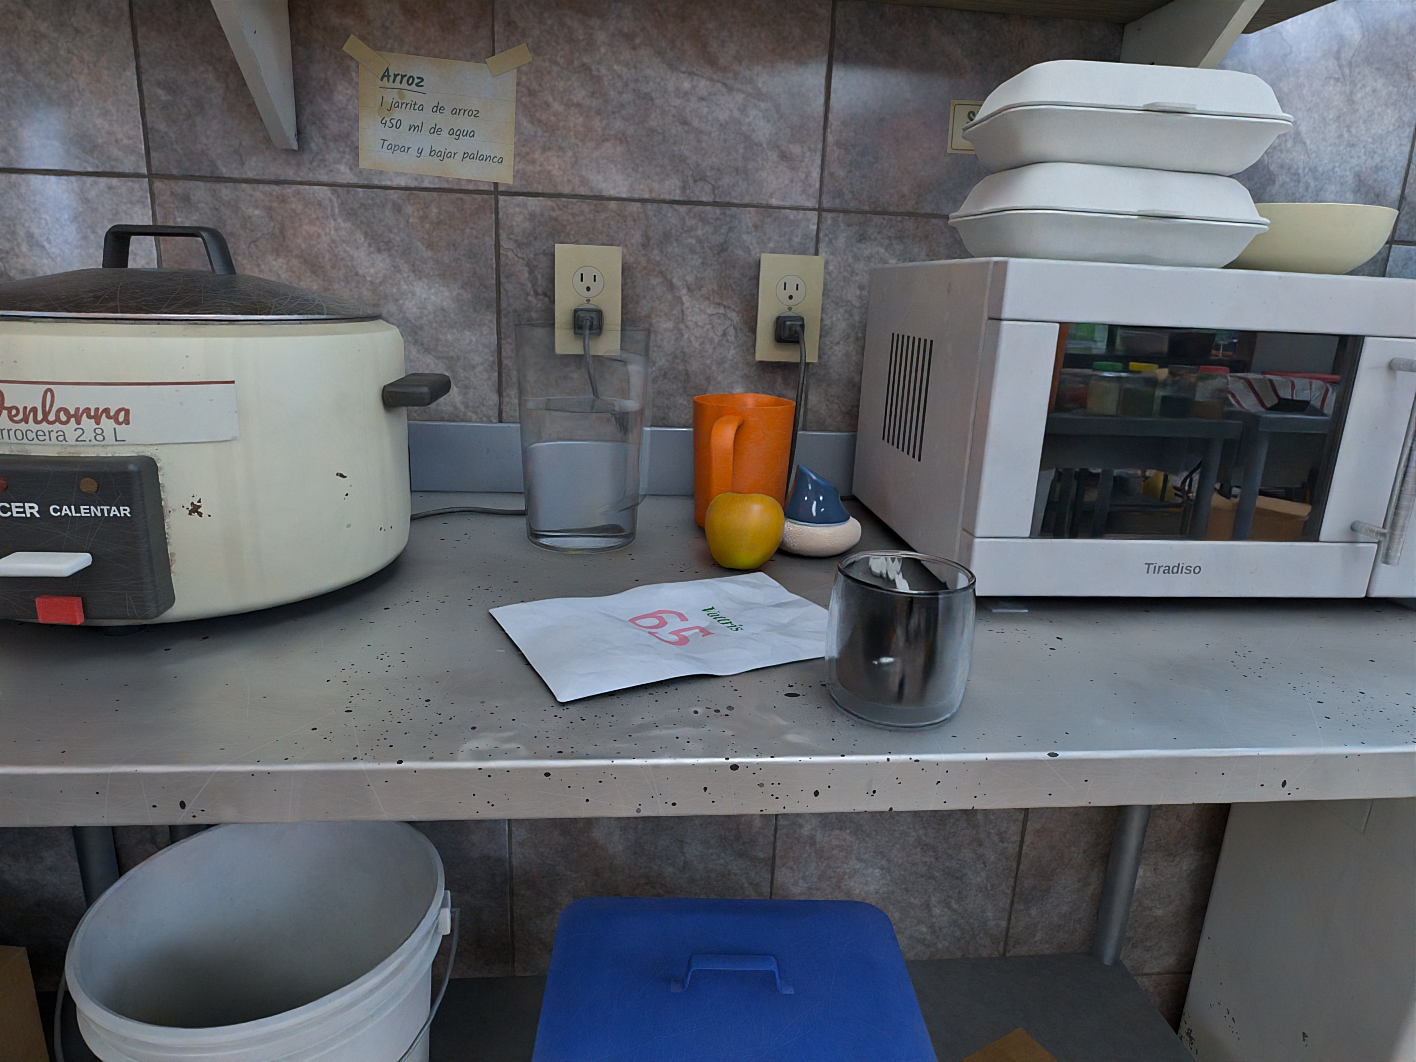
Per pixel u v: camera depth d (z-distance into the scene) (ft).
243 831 2.926
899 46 3.125
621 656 1.841
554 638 1.922
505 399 3.320
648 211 3.191
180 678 1.737
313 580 2.021
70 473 1.671
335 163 3.048
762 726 1.649
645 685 1.797
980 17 3.126
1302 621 2.328
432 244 3.149
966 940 4.212
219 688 1.703
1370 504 2.306
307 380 1.911
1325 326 2.162
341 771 1.462
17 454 1.707
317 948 3.094
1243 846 3.790
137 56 2.901
